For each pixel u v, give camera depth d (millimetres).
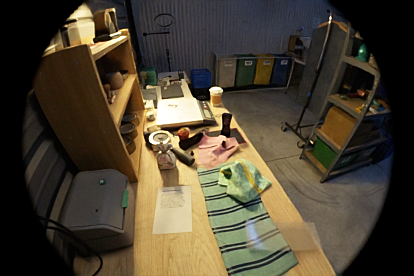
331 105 1661
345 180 1718
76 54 337
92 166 546
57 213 424
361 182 1681
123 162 569
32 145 376
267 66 3170
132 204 531
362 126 1292
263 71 3219
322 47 1580
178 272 409
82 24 713
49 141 449
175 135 884
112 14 697
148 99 1426
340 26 1302
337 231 1284
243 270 410
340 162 1607
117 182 486
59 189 477
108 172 491
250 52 3316
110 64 866
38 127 397
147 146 818
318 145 1757
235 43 3141
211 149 771
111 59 851
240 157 754
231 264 423
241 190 562
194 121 899
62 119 420
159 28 2683
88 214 377
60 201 455
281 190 613
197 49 3061
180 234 491
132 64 898
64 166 503
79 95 396
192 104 1047
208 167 701
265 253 442
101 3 933
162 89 1776
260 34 3132
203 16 2714
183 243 470
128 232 434
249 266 417
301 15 3027
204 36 2943
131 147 738
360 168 1849
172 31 2758
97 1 861
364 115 1152
